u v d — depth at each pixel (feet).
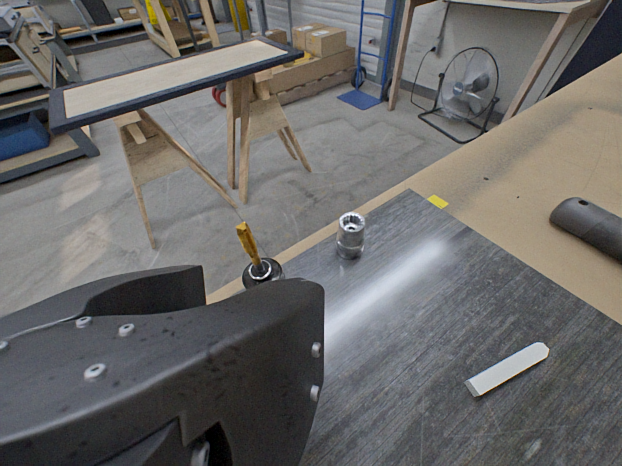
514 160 1.177
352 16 8.571
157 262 4.622
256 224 5.044
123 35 17.024
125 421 0.170
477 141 1.296
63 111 3.085
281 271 0.695
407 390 0.629
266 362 0.260
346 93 8.590
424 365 0.661
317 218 5.023
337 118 7.573
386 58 7.128
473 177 1.124
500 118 6.567
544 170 1.118
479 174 1.134
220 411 0.224
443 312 0.745
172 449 0.192
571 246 0.865
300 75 8.055
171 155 3.928
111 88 3.509
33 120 6.759
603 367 0.630
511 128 1.347
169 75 3.683
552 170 1.114
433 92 7.697
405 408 0.606
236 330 0.238
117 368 0.192
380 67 8.422
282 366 0.284
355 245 0.826
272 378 0.271
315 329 0.373
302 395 0.338
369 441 0.573
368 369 0.664
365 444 0.570
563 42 5.074
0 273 4.735
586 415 0.575
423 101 7.845
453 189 1.085
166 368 0.191
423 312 0.749
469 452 0.550
